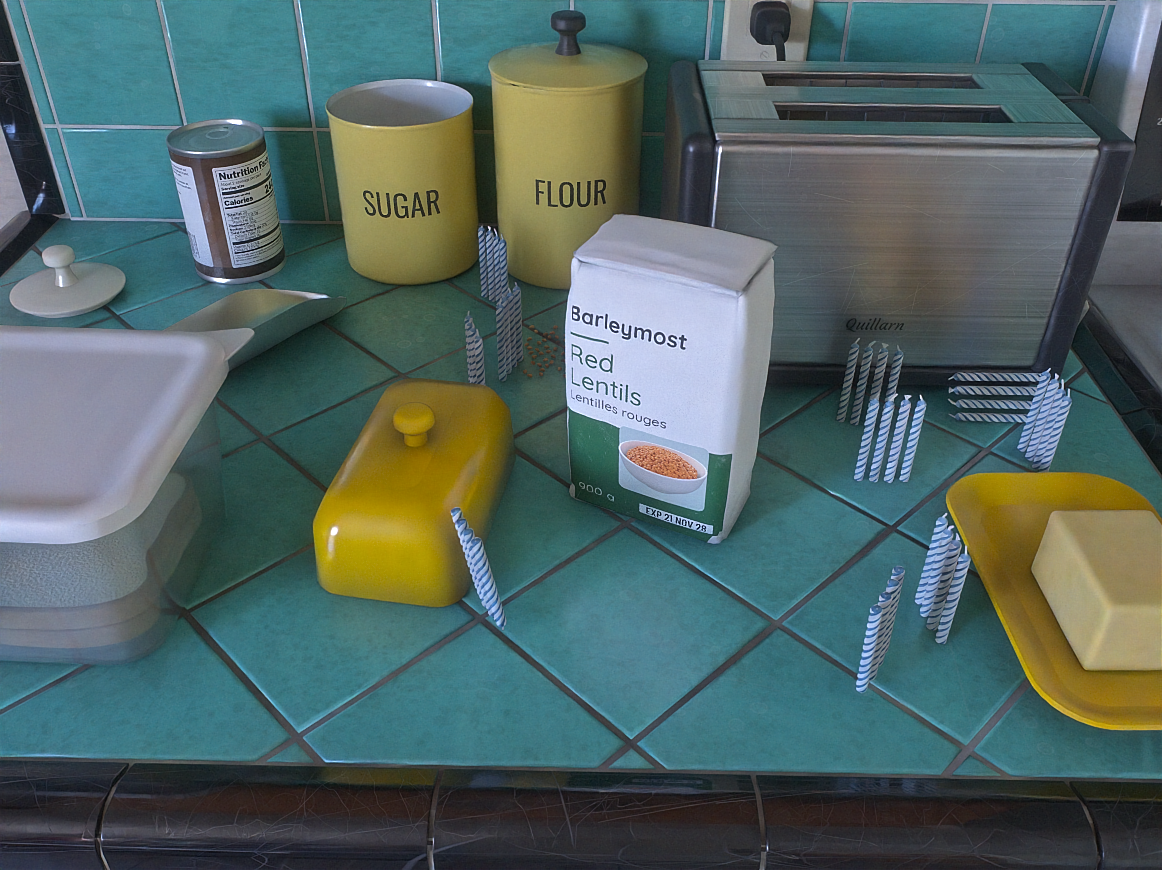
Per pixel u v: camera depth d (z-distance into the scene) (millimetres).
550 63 769
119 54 858
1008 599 550
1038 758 481
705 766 476
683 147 621
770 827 444
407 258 832
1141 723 477
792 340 692
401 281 844
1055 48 841
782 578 576
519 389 727
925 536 605
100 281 827
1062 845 440
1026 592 559
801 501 630
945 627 530
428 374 742
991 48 842
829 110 666
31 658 525
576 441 598
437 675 518
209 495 631
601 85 749
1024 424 697
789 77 719
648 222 555
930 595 543
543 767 476
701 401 540
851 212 637
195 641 535
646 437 568
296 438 678
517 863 444
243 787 458
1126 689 505
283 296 815
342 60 857
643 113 879
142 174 919
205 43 851
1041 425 648
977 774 474
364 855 443
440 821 445
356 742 485
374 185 798
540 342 773
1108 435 687
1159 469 659
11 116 887
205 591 564
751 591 568
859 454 638
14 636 521
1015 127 628
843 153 616
